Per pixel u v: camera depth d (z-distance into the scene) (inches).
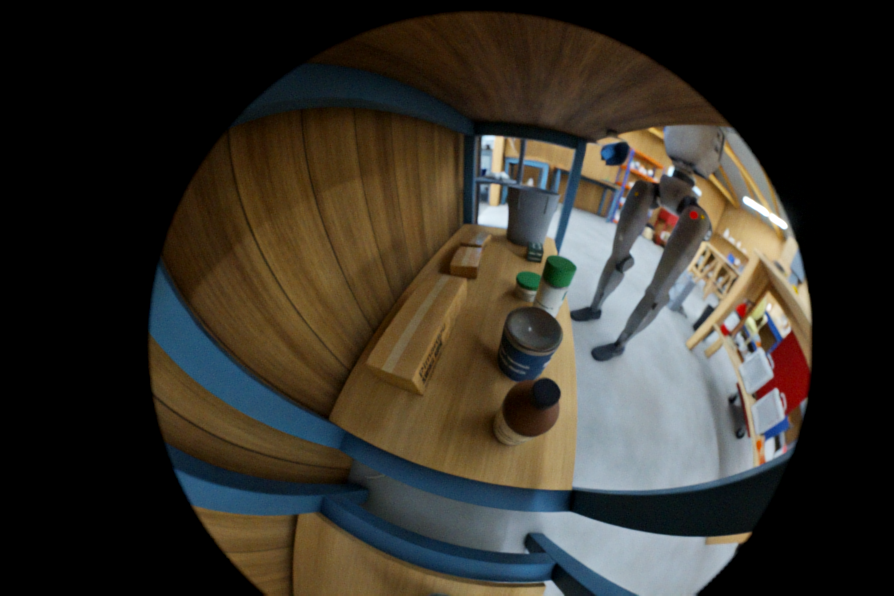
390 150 11.06
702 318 31.67
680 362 27.83
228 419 3.21
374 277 17.53
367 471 16.54
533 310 13.32
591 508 7.25
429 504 15.21
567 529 12.96
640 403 22.72
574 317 32.72
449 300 15.98
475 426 12.72
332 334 13.36
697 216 6.99
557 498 9.89
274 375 7.57
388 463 11.09
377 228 15.29
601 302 30.32
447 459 11.15
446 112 10.89
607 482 16.12
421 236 24.70
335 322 13.49
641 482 15.00
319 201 7.61
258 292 5.56
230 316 3.75
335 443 10.68
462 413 13.27
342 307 14.00
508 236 31.50
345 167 7.92
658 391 23.81
